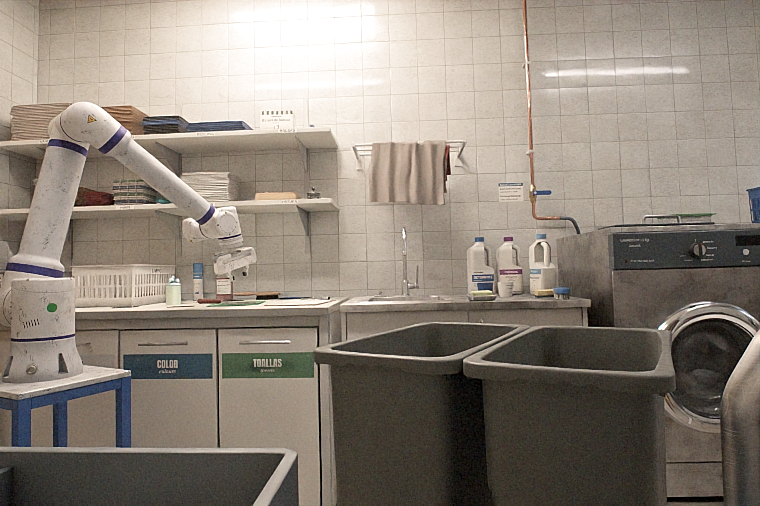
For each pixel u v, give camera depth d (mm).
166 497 303
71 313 1418
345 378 837
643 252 1852
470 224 2622
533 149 2625
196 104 2741
